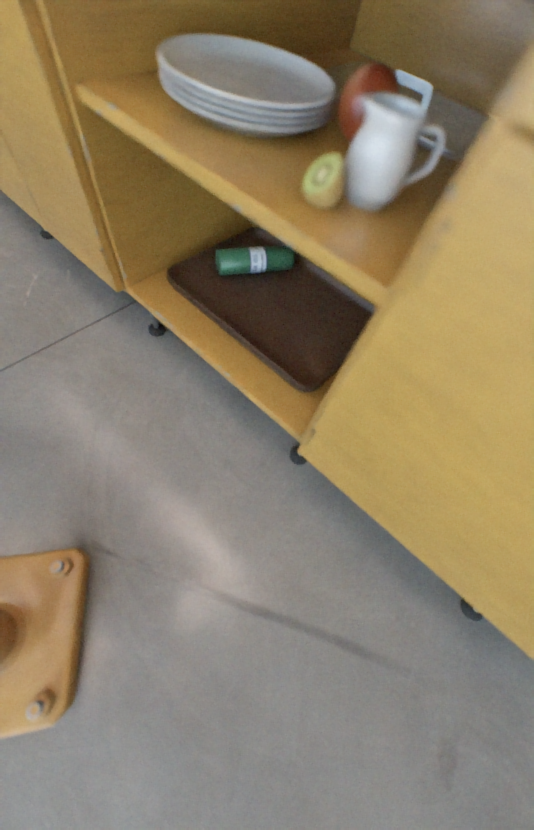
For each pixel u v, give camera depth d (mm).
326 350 618
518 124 148
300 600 560
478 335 218
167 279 637
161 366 756
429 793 464
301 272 725
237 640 518
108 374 722
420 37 589
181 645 503
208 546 580
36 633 458
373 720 495
